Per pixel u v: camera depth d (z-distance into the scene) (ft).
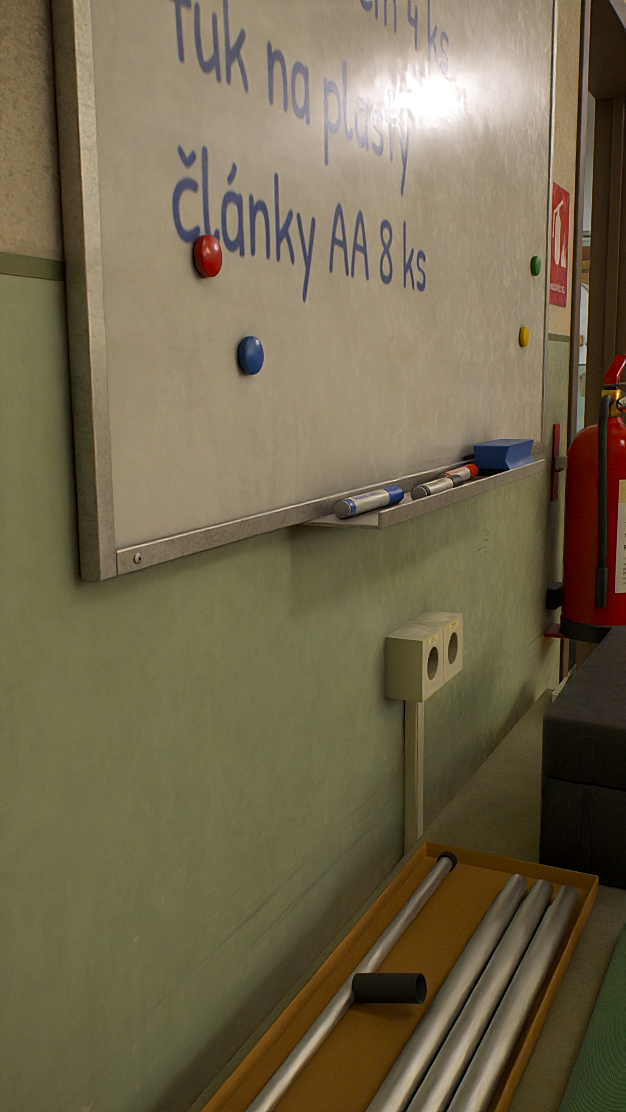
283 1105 2.546
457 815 4.247
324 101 2.915
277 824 3.055
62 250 2.024
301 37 2.767
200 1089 2.743
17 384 1.934
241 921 2.890
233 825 2.811
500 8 4.361
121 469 2.170
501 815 4.242
